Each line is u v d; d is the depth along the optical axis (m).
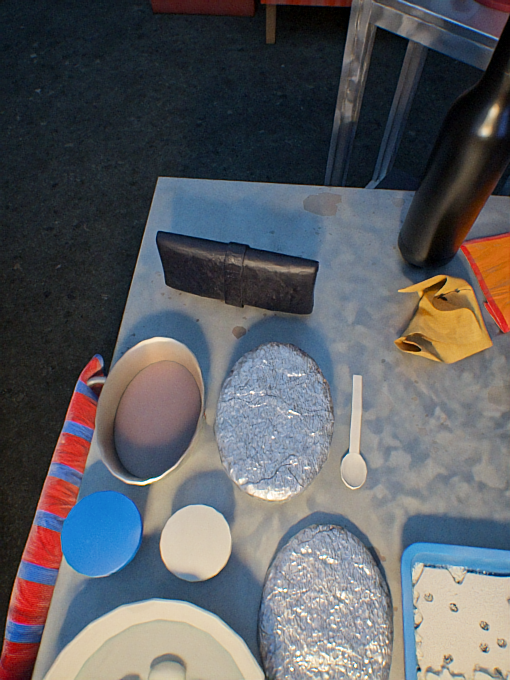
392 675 0.387
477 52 0.784
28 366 1.403
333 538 0.422
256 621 0.406
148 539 0.437
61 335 1.450
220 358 0.520
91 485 0.460
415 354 0.519
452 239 0.513
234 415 0.444
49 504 0.486
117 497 0.412
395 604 0.410
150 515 0.446
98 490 0.457
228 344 0.528
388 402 0.494
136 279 0.570
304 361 0.469
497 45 0.366
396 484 0.456
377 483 0.457
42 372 1.393
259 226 0.605
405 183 1.380
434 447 0.472
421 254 0.542
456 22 0.772
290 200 0.625
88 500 0.411
